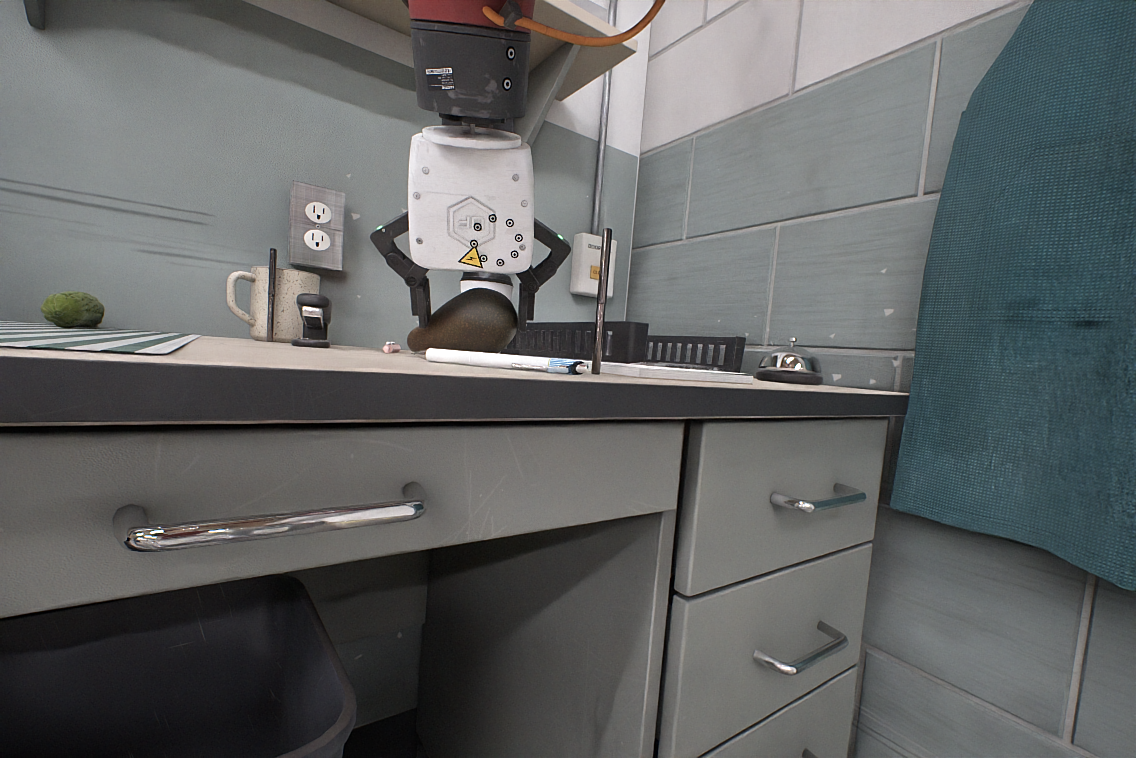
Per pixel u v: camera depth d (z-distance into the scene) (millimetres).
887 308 681
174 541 191
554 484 337
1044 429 513
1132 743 491
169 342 335
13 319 589
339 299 787
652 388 361
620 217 1088
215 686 503
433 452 286
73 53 595
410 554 860
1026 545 559
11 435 190
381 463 270
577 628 521
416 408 264
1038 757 546
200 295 687
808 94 783
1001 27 589
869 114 708
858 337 711
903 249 667
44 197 594
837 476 555
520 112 368
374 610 835
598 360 406
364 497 267
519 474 320
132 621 461
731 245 893
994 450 540
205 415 213
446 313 467
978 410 552
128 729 463
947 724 613
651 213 1061
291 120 727
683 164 991
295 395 231
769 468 479
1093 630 515
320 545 256
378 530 272
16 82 572
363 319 810
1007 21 585
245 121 696
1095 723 512
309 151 744
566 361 364
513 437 315
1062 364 504
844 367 726
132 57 625
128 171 633
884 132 691
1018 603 563
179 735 487
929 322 595
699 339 883
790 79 810
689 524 429
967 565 602
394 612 854
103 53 610
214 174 683
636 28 319
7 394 179
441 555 833
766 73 844
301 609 480
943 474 579
